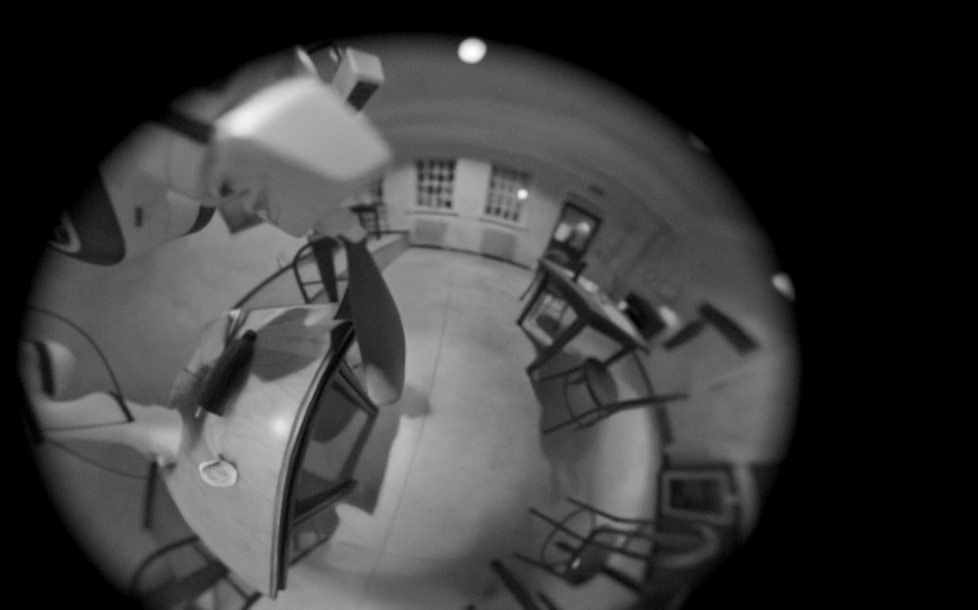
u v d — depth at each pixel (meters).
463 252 2.534
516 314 1.410
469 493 0.639
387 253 1.823
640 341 0.307
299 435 0.170
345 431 0.849
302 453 0.173
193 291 0.463
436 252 2.428
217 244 0.429
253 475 0.120
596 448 0.634
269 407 0.181
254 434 0.156
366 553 0.381
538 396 0.940
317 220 0.066
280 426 0.168
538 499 0.535
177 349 0.465
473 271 1.944
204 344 0.203
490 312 1.399
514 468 0.695
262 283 1.247
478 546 0.394
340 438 0.825
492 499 0.598
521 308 1.480
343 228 0.089
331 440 0.815
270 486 0.117
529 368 1.005
